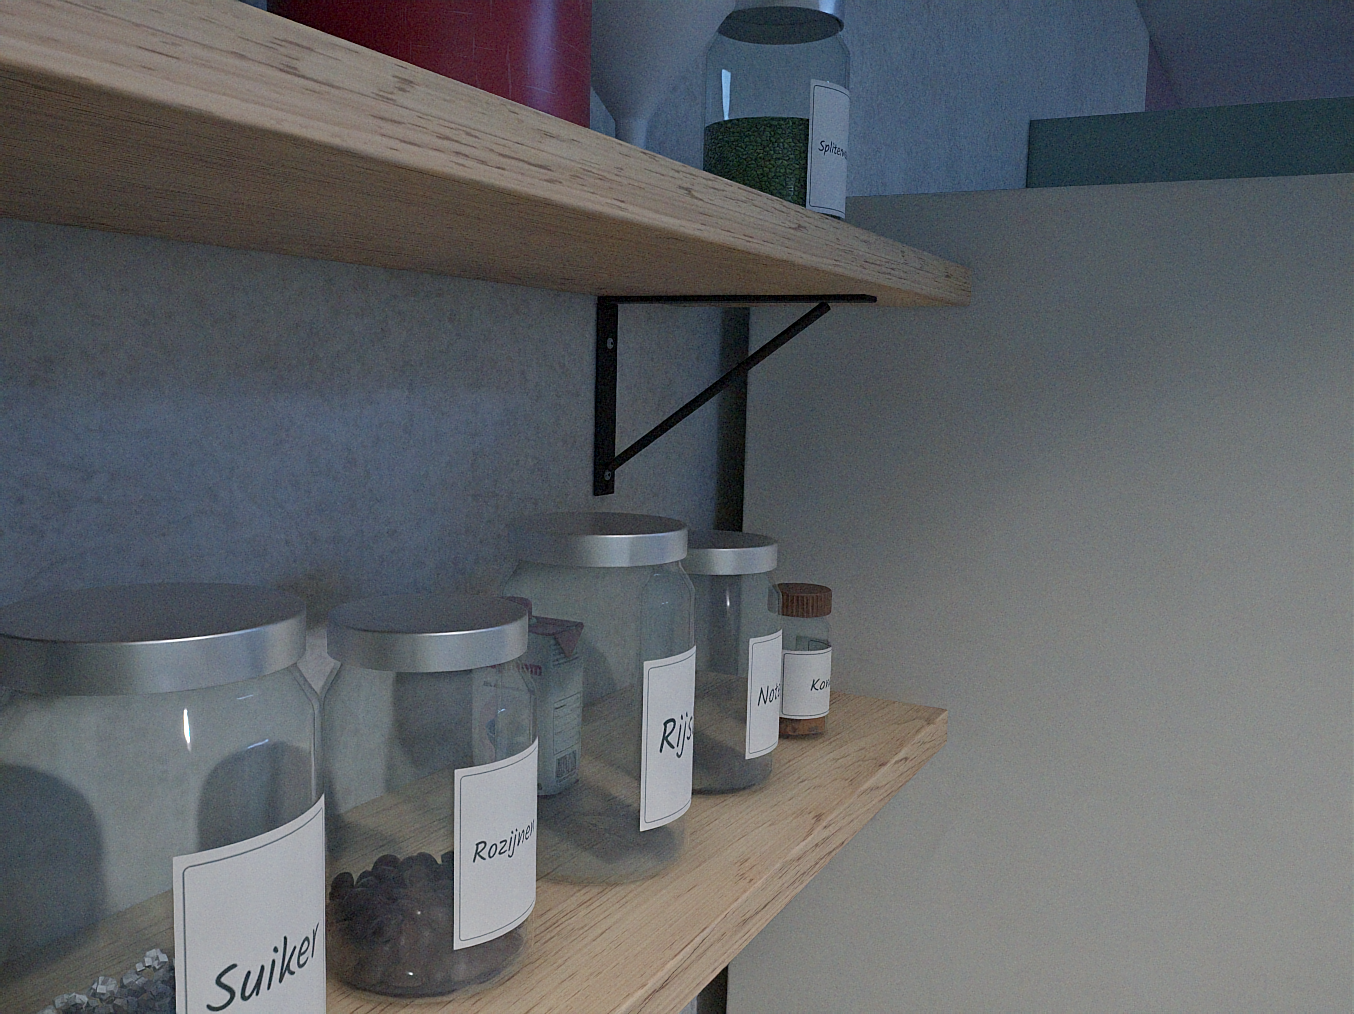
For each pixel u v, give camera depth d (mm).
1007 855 898
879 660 932
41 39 219
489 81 422
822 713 792
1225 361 797
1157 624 833
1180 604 824
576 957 491
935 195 880
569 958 490
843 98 772
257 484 576
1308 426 778
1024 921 896
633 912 534
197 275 535
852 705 878
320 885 369
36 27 218
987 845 904
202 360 541
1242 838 819
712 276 639
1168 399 816
